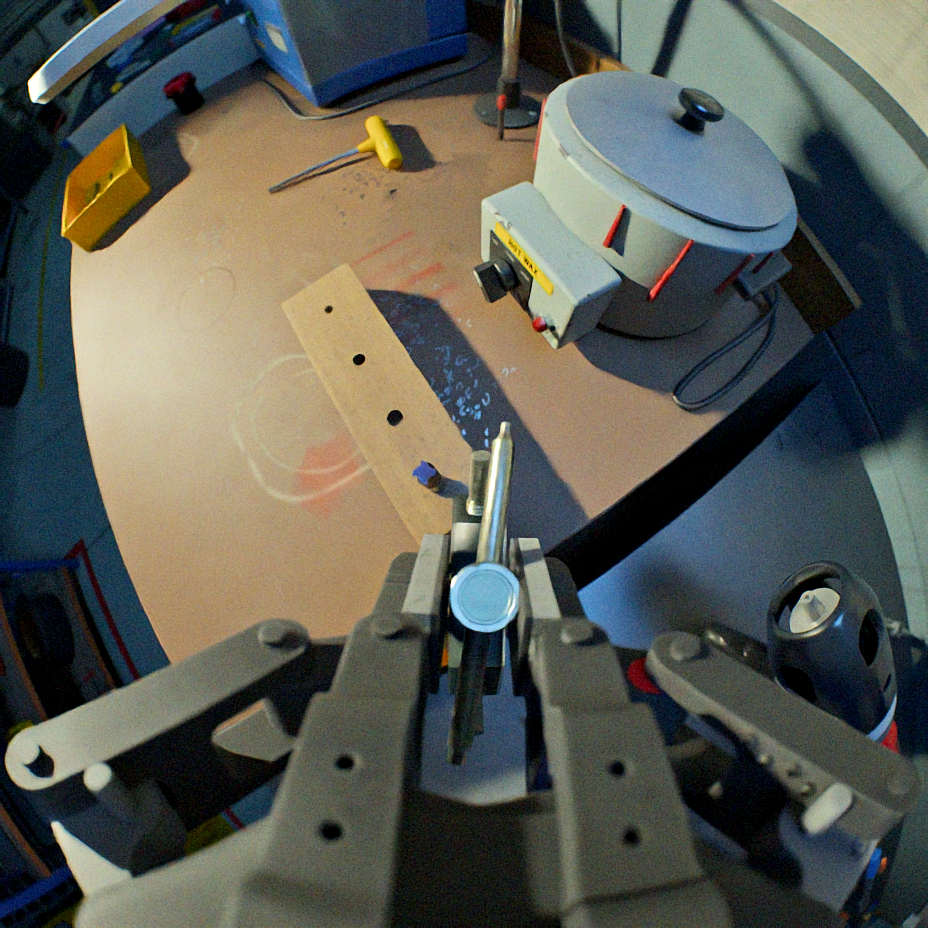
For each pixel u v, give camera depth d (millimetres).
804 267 265
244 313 321
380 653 59
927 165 82
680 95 146
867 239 191
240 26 349
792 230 170
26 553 1225
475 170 334
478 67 367
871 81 75
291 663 55
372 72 333
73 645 1014
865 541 305
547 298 246
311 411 305
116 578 1193
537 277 238
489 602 82
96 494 1244
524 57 365
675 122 163
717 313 305
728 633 274
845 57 78
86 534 1223
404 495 258
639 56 259
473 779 295
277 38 257
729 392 295
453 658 101
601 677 54
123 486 304
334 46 328
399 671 55
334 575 287
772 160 168
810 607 129
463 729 76
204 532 295
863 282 222
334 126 355
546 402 299
